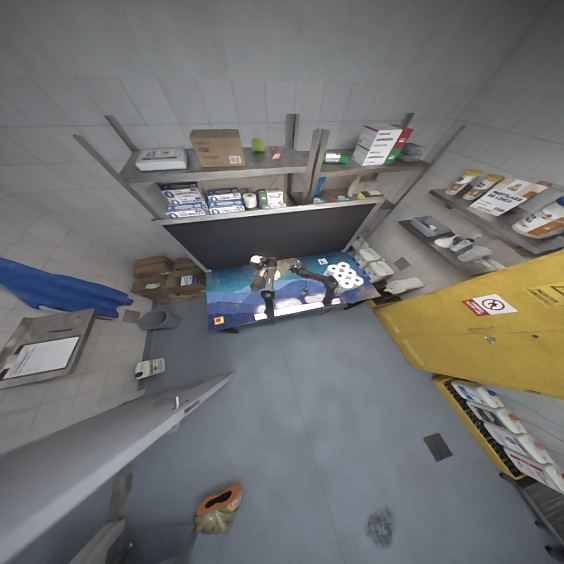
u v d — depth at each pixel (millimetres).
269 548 1082
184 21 630
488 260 1232
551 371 816
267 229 1181
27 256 1041
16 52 617
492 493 1247
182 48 683
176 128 913
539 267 761
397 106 1037
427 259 1671
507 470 1249
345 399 1576
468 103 1107
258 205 1308
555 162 874
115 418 914
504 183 925
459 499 1225
